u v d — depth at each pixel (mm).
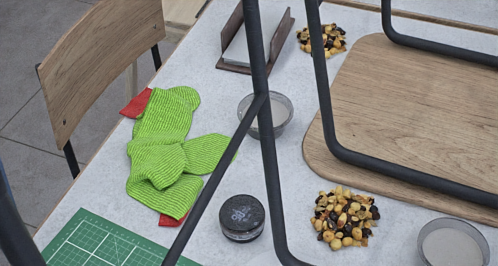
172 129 1116
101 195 1025
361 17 1358
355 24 1340
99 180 1049
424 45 1228
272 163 803
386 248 931
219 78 1228
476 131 1079
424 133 1080
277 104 1132
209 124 1136
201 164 1058
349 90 1168
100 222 981
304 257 909
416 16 1361
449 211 965
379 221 967
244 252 935
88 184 1044
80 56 1322
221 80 1224
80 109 1355
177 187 1010
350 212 955
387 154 1048
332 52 1260
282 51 1282
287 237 952
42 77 1200
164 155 1044
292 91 1192
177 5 1883
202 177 1045
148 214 994
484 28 1316
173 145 1069
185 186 1008
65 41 1264
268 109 770
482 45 1271
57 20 2859
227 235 945
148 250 940
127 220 987
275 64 1253
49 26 2827
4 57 2674
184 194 995
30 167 2208
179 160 1042
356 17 1358
